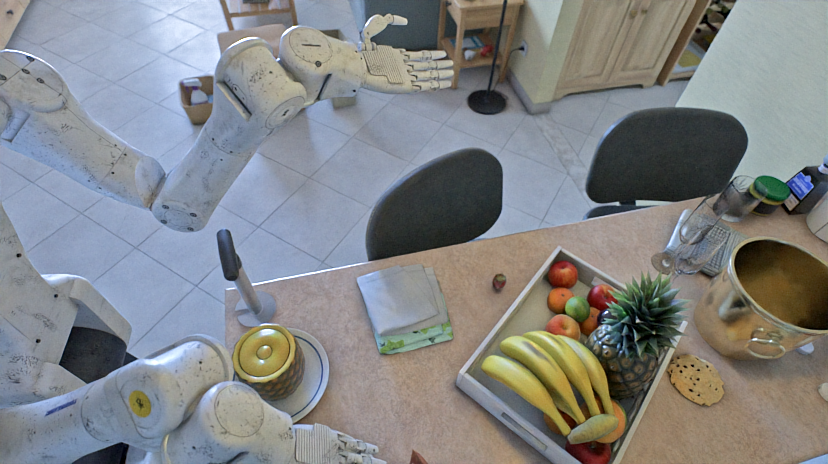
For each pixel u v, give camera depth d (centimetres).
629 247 112.8
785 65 130.7
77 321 78.6
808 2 121.9
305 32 61.6
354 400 87.6
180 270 208.5
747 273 98.5
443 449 82.7
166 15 349.0
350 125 276.0
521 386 74.6
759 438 85.8
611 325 75.0
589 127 282.7
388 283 102.2
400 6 293.9
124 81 295.5
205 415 46.3
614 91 307.3
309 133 270.2
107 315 81.1
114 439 52.3
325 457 57.4
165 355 49.7
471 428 85.1
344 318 98.2
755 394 91.0
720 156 136.9
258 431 49.0
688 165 140.4
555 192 247.2
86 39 324.5
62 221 223.5
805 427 87.3
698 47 327.1
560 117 287.9
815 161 127.4
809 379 93.3
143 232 221.1
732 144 133.8
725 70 149.6
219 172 68.7
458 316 99.4
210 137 64.8
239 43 57.3
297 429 57.0
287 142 264.7
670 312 68.1
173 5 358.8
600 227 116.5
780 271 94.6
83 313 76.9
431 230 124.1
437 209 121.4
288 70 61.5
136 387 46.4
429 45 322.1
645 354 77.9
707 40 327.3
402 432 84.3
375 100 292.2
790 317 94.4
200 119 268.7
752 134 144.3
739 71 144.8
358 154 260.4
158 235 220.3
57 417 52.9
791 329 79.4
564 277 99.4
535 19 262.0
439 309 99.2
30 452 53.7
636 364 77.3
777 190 116.4
